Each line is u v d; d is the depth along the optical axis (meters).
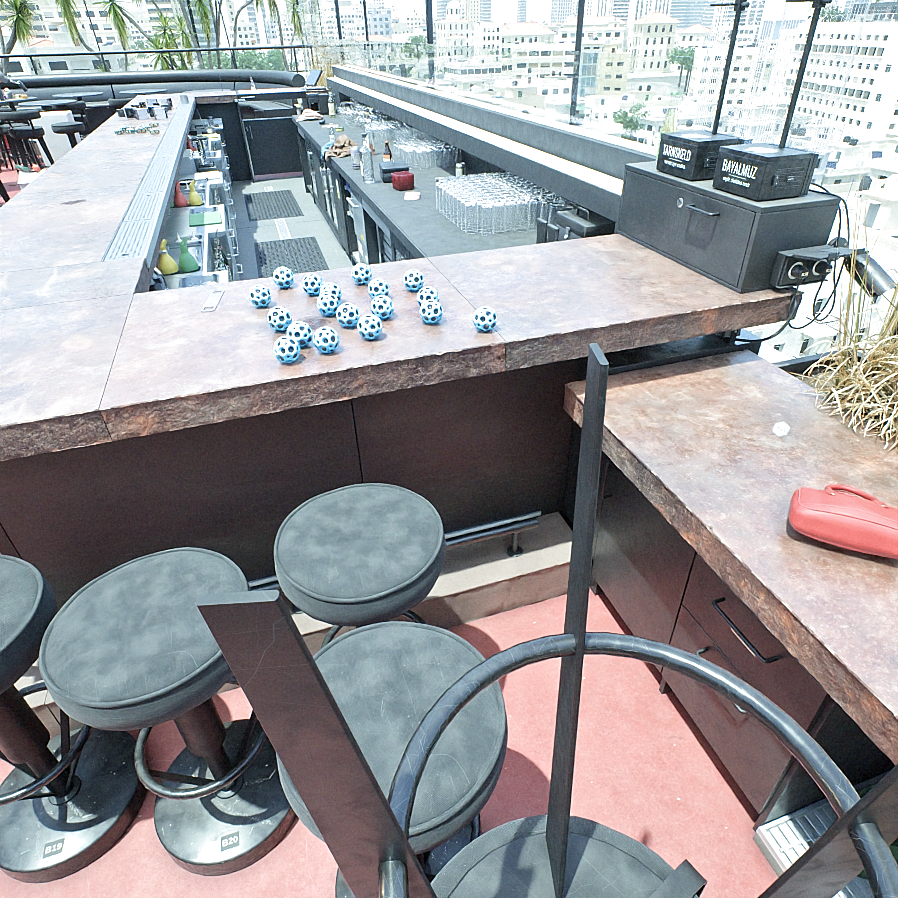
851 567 1.187
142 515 1.812
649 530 1.765
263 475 1.871
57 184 3.342
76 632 1.209
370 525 1.461
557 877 0.698
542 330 1.611
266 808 1.603
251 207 7.386
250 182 8.638
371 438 1.924
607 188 2.353
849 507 1.186
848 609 1.103
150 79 11.524
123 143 4.558
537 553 2.207
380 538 1.418
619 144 2.520
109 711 1.101
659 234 2.096
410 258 3.241
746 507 1.340
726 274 1.830
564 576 2.213
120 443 1.669
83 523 1.764
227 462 1.806
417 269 2.039
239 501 1.894
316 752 0.317
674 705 1.898
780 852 1.499
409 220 3.284
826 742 1.363
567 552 2.208
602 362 0.414
